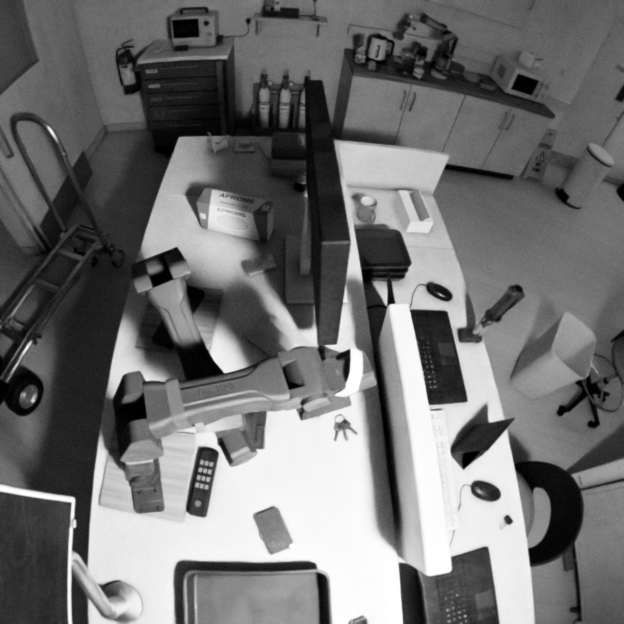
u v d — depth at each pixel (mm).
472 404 1175
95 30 2238
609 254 2996
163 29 2372
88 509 1473
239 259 1095
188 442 783
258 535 697
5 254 2241
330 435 839
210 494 721
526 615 777
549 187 3460
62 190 2318
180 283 535
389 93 2544
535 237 2927
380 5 2329
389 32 2501
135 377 405
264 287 1048
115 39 2357
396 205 1683
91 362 1904
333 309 711
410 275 1456
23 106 1657
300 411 641
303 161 1273
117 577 597
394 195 1726
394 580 662
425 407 683
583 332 1838
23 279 2143
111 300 2141
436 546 540
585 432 1954
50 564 316
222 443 587
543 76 2449
